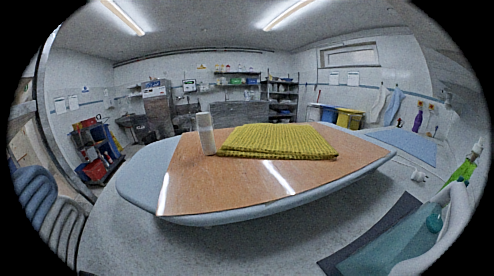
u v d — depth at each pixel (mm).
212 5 609
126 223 124
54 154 72
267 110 2713
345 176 152
